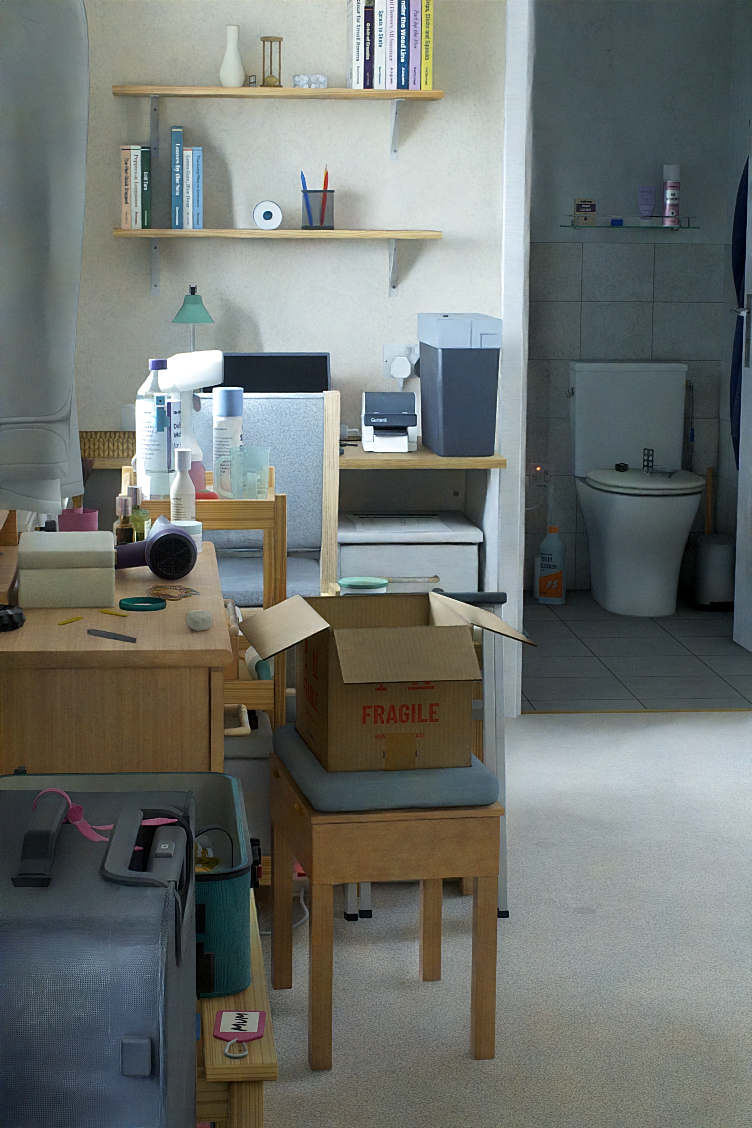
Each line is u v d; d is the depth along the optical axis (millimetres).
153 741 3106
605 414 7834
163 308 5831
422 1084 3537
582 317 7944
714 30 7840
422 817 3553
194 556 3609
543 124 7836
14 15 2372
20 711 3083
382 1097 3484
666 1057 3658
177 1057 2036
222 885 2560
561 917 4374
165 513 4143
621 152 7875
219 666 3092
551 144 7849
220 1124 3055
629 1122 3396
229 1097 2418
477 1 5786
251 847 2712
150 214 5626
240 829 2735
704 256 7951
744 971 4073
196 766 3116
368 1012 3850
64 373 2399
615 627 7377
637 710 6156
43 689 3081
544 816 5095
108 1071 1845
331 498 5106
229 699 4206
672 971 4070
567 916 4380
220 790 2994
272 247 5833
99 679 3086
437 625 3815
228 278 5835
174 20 5725
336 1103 3459
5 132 2398
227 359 5649
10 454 2434
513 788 5336
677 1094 3505
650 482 7398
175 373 4408
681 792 5313
